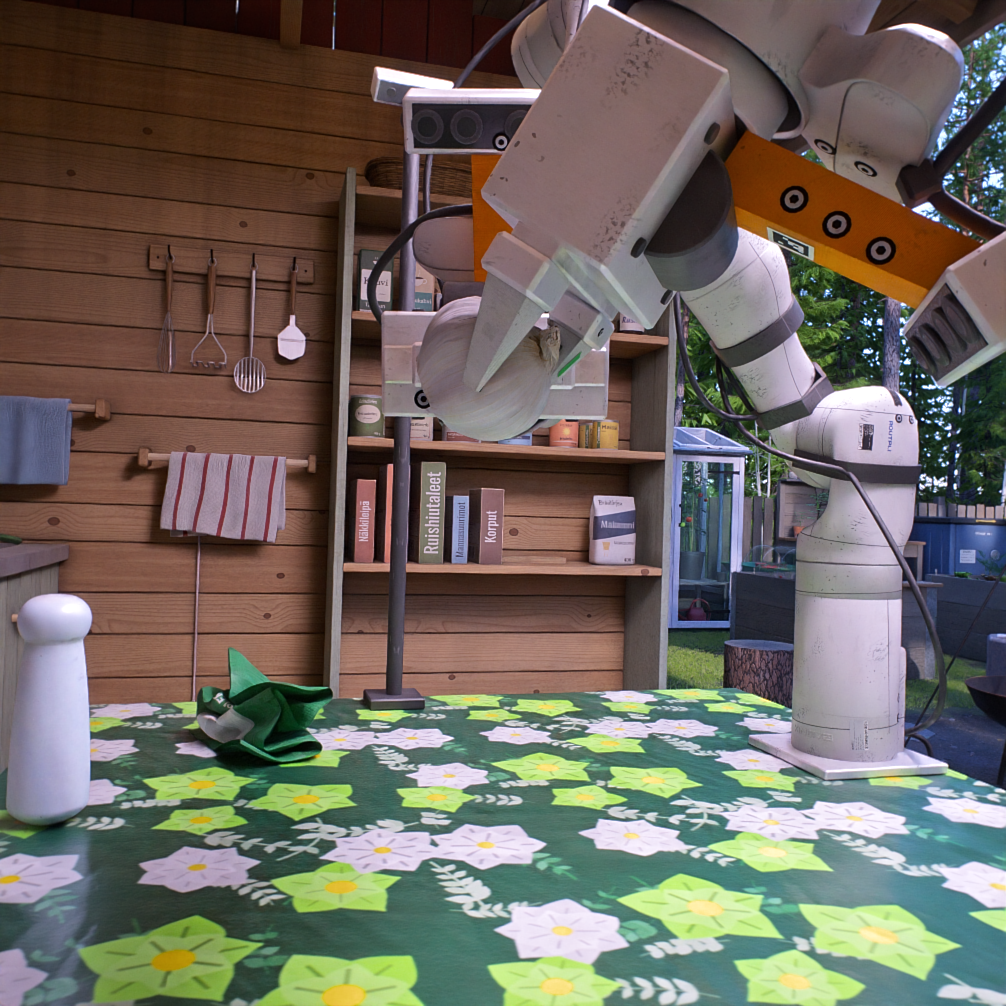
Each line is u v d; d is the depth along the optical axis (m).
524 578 2.531
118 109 2.272
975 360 0.256
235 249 2.341
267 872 0.540
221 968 0.427
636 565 2.452
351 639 2.411
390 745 0.836
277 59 2.370
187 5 2.362
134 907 0.488
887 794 0.733
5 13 2.209
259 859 0.559
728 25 0.258
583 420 2.577
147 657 2.284
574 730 0.915
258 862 0.555
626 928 0.482
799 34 0.262
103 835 0.591
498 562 2.297
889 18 2.138
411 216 1.008
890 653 0.803
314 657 2.387
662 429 2.393
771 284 0.778
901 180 0.273
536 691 2.539
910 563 9.039
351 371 2.414
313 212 2.391
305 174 2.387
